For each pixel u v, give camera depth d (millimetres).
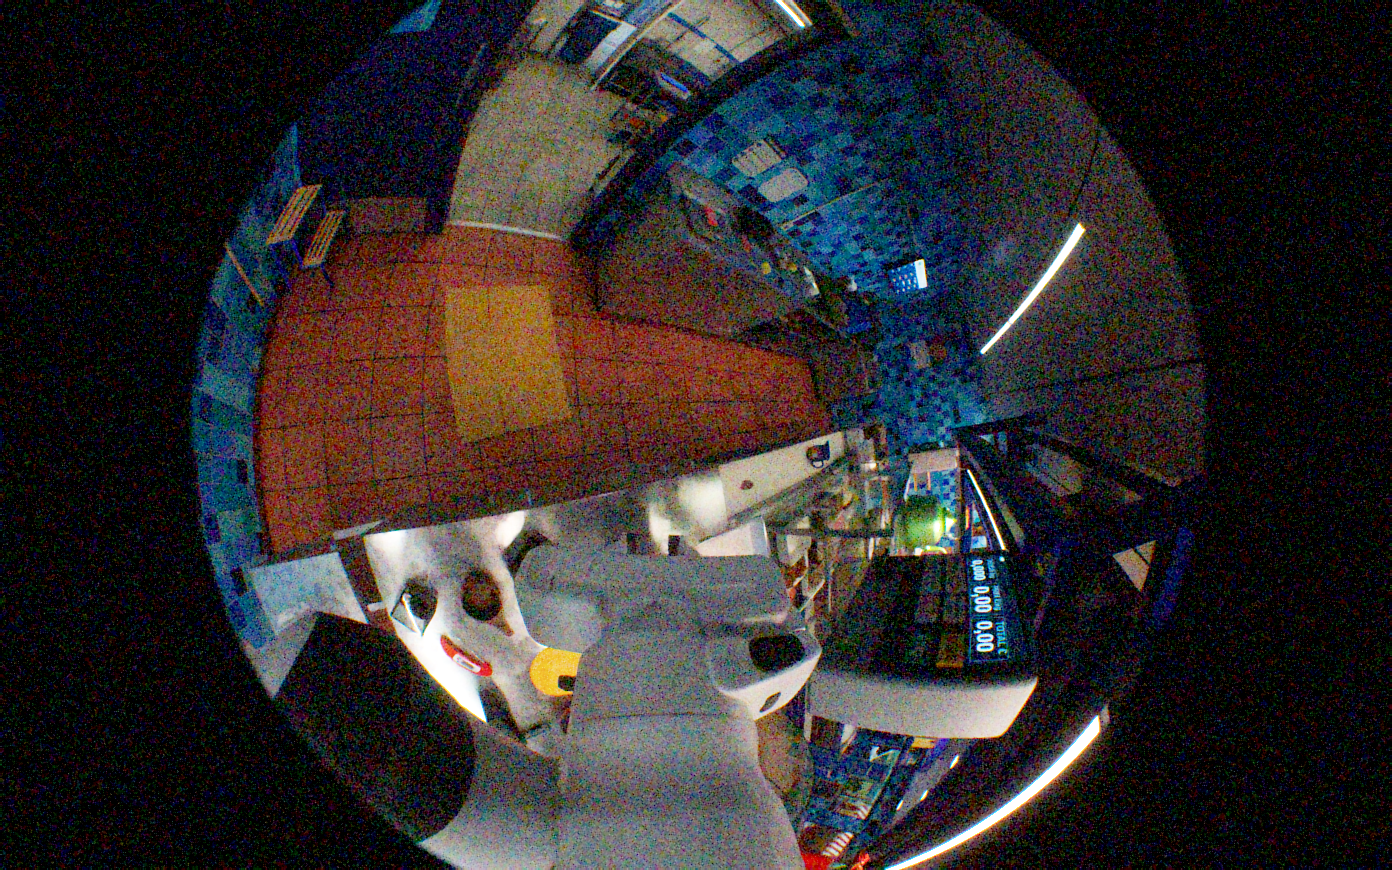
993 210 771
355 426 705
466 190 1086
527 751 55
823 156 1075
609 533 724
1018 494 373
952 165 845
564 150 1639
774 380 3311
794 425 3497
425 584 370
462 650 375
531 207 1458
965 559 364
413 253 903
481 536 495
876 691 206
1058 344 646
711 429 2411
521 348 1403
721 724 69
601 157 1934
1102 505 324
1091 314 311
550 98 1461
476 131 1009
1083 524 153
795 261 2181
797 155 1090
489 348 1268
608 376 1803
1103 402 339
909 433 3513
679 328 2331
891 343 3582
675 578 189
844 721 227
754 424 2868
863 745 3209
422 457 966
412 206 701
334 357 604
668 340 2223
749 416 2827
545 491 990
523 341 1414
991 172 544
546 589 152
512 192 1341
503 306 1332
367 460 742
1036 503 299
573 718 71
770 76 576
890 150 913
